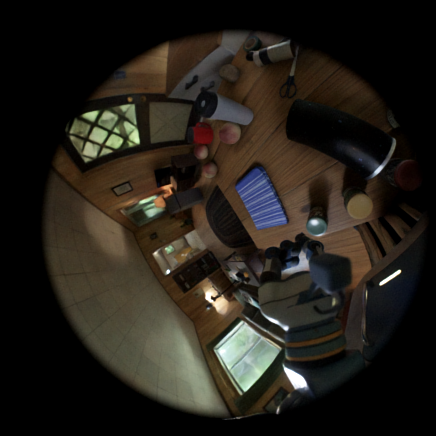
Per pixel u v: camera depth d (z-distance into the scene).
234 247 2.355
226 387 0.549
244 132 0.297
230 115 0.202
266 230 0.453
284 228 0.379
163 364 0.506
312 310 0.059
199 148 0.421
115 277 0.962
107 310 0.477
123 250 1.659
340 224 0.219
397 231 0.068
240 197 0.476
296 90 0.121
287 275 1.502
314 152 0.194
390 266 0.051
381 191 0.106
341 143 0.098
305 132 0.133
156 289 2.260
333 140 0.105
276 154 0.270
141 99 0.437
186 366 0.735
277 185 0.322
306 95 0.118
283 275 1.575
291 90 0.129
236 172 0.420
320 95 0.098
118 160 0.876
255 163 0.338
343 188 0.180
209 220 2.682
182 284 3.217
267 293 0.093
